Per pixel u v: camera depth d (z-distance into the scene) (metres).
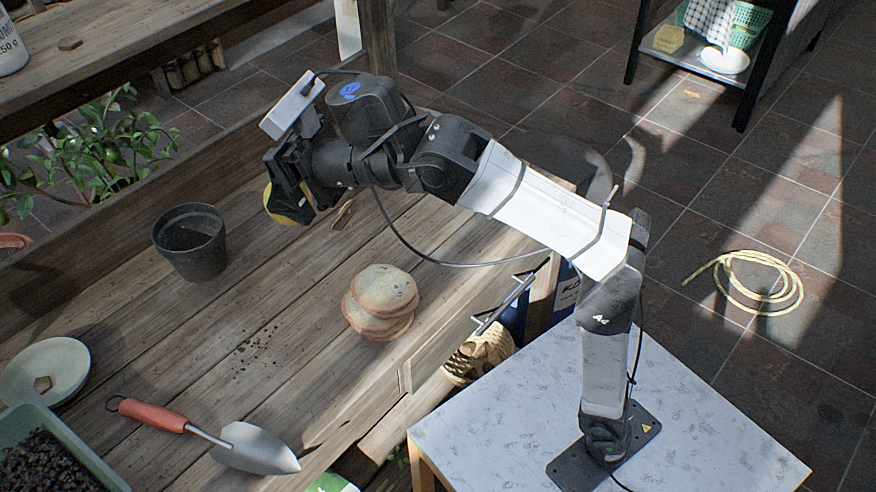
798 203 2.519
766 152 2.725
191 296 1.155
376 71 1.470
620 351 0.815
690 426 1.067
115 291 1.165
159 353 1.076
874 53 3.221
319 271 1.190
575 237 0.700
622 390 0.883
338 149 0.738
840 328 2.127
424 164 0.671
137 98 3.038
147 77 3.154
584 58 3.221
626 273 0.685
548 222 0.697
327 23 3.479
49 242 1.071
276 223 1.274
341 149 0.735
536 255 1.346
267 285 1.170
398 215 1.286
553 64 3.189
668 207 2.512
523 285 1.272
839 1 3.208
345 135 0.695
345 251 1.223
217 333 1.101
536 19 3.481
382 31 1.417
